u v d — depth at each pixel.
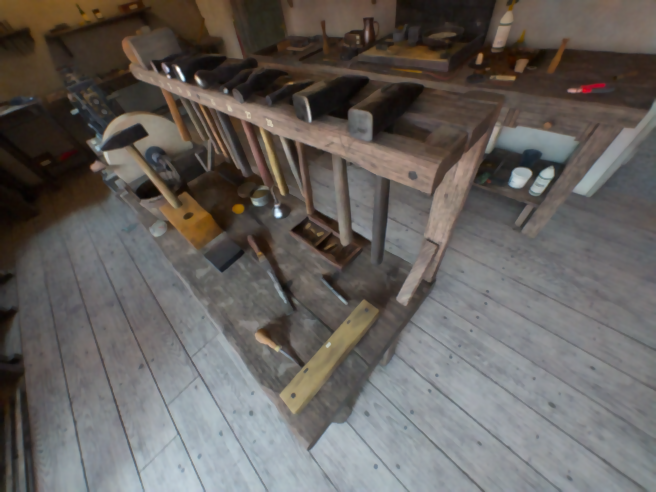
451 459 1.048
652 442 0.982
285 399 0.494
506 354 1.247
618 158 1.535
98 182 3.067
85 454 1.260
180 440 1.235
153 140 1.432
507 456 1.021
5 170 3.016
